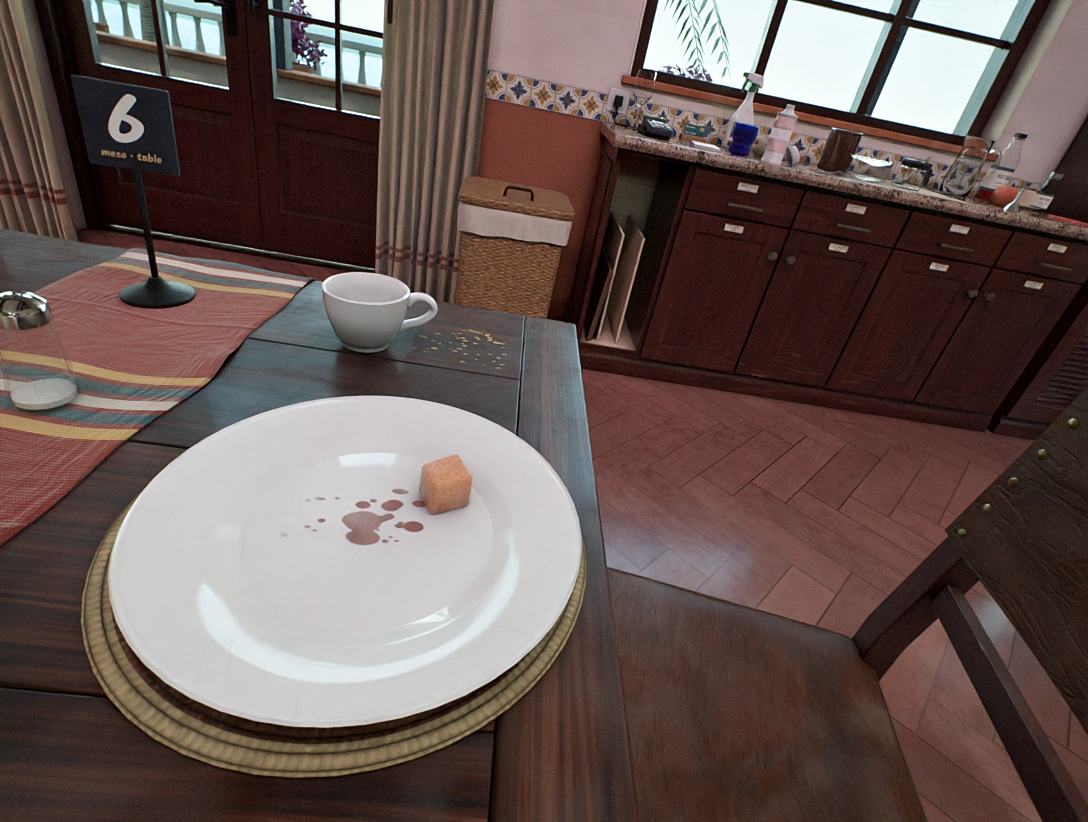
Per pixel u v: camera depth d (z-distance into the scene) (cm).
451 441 43.9
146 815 22.2
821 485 188.1
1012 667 134.5
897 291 215.0
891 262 208.7
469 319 69.5
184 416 43.6
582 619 33.9
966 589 62.9
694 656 66.9
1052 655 48.7
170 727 24.6
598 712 29.1
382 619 30.3
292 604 30.1
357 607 30.6
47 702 24.9
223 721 25.2
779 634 71.7
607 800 25.6
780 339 224.6
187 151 255.5
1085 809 43.3
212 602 28.5
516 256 200.2
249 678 25.1
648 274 227.6
